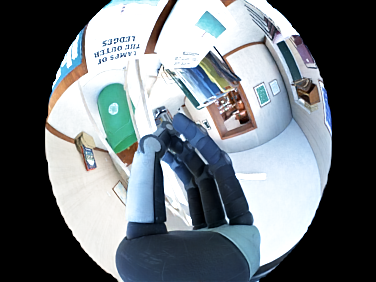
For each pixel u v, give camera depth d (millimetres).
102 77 521
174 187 402
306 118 613
